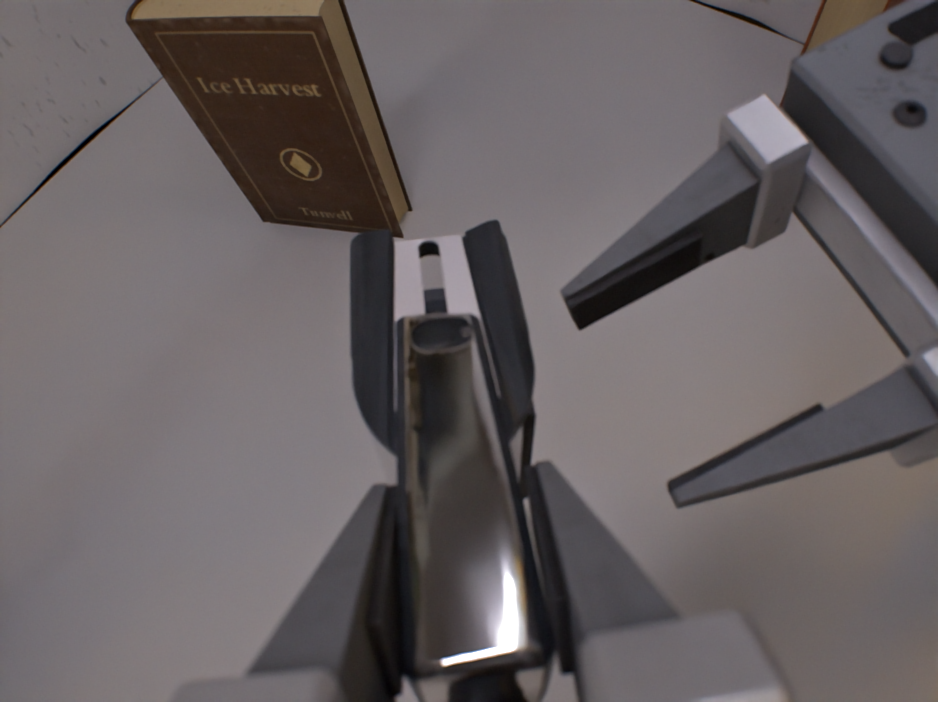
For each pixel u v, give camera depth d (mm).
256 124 451
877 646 380
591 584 69
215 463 491
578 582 70
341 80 391
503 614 83
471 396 106
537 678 84
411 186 586
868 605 392
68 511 489
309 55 376
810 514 421
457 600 85
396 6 707
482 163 587
